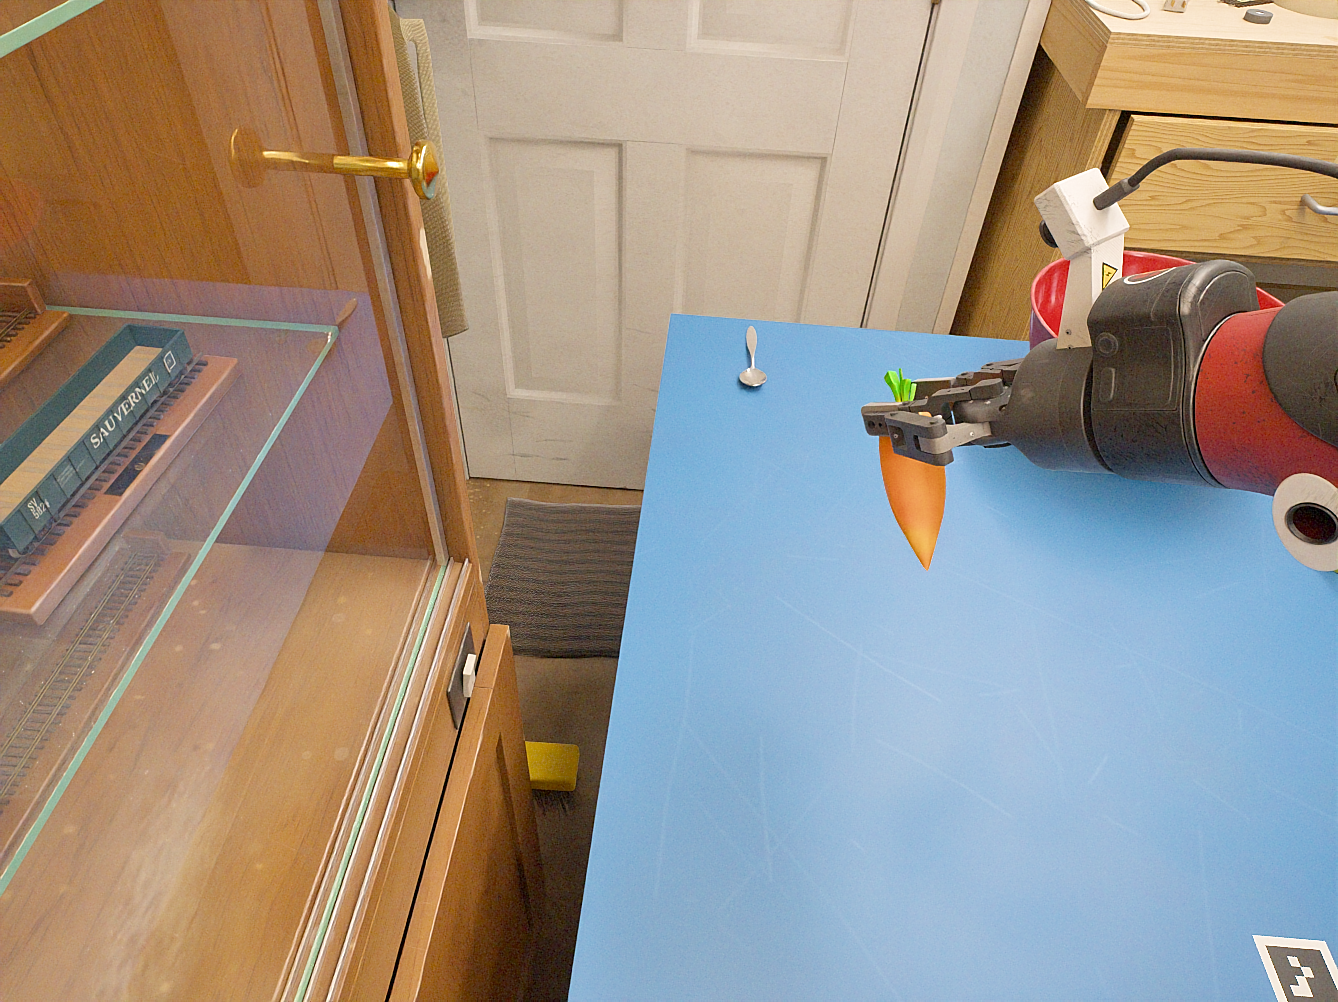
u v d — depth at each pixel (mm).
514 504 1911
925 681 764
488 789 829
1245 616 829
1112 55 1056
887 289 1556
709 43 1321
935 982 592
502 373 1765
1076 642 800
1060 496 939
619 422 1831
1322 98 1071
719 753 708
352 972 524
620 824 663
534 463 1929
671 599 819
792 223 1506
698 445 977
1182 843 668
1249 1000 591
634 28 1307
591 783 1464
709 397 1040
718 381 1063
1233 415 383
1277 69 1053
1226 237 1184
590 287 1619
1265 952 613
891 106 1356
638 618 802
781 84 1346
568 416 1830
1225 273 405
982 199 1438
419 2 1303
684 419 1009
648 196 1486
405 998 598
